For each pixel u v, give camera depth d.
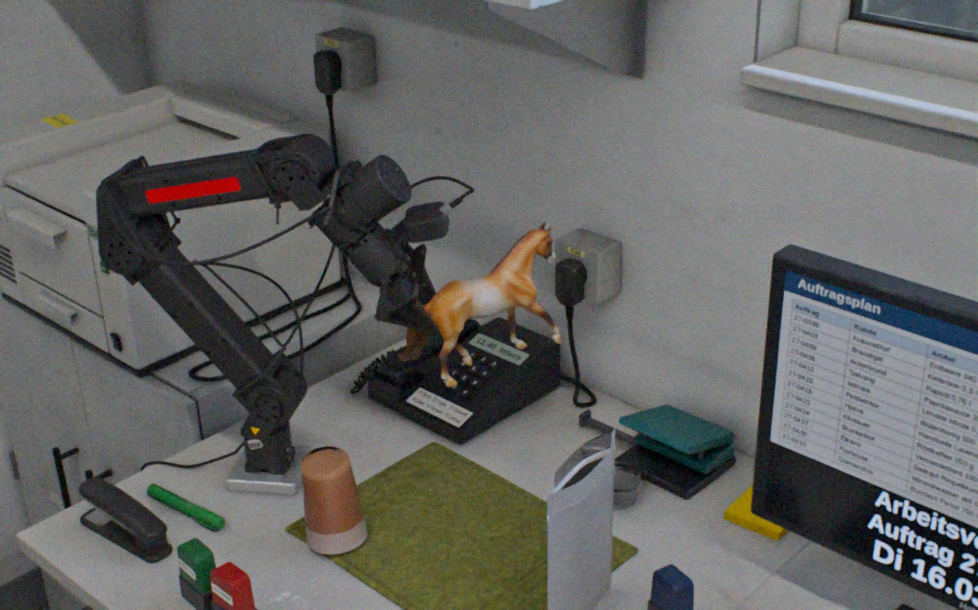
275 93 2.206
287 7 2.100
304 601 1.514
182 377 1.937
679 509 1.655
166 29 2.364
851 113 1.470
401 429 1.835
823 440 1.347
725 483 1.703
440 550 1.586
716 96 1.588
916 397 1.251
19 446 2.383
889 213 1.483
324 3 2.033
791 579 1.530
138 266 1.587
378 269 1.547
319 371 2.053
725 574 1.541
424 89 1.946
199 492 1.712
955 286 1.459
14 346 2.231
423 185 2.027
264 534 1.629
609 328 1.859
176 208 1.557
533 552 1.579
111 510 1.592
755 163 1.584
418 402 1.847
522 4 1.343
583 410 1.869
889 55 1.511
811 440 1.358
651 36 1.623
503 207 1.920
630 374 1.863
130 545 1.602
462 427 1.790
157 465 1.770
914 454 1.276
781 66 1.516
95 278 1.917
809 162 1.531
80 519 1.653
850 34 1.536
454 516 1.646
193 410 1.888
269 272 2.059
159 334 1.938
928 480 1.276
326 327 2.067
